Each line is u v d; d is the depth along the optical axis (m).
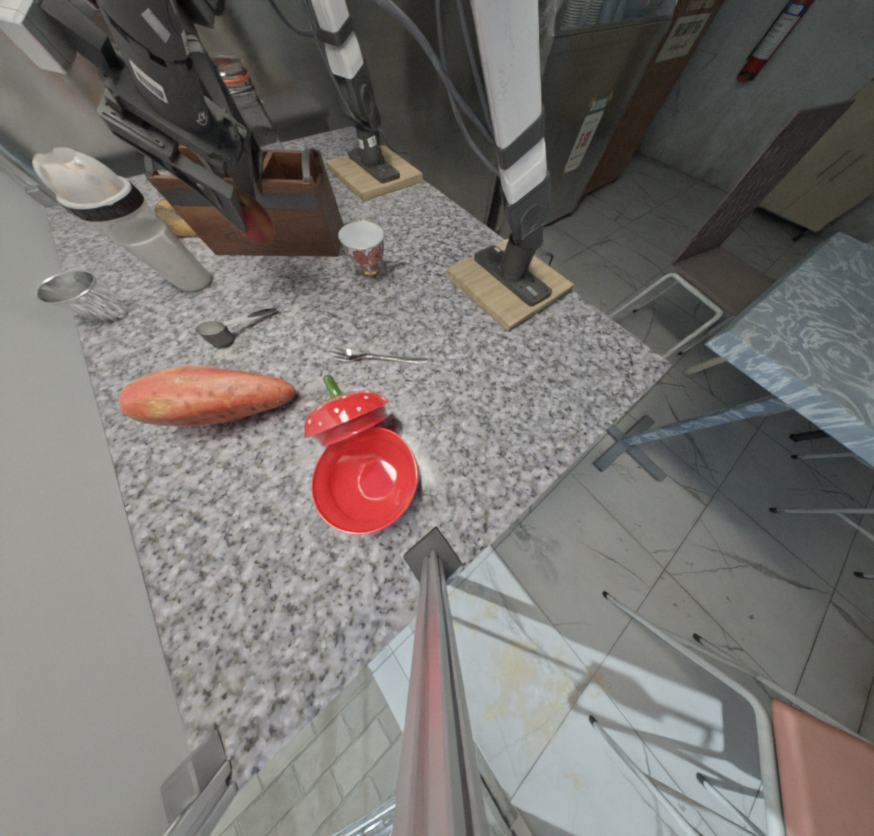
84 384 0.324
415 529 0.280
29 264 0.369
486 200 1.347
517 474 0.312
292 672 0.225
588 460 1.088
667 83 1.595
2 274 0.322
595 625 0.842
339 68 0.425
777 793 0.409
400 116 0.825
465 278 0.436
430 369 0.372
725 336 0.427
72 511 0.233
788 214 1.847
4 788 0.135
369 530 0.222
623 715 0.752
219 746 0.202
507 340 0.404
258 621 0.239
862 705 0.790
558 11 1.002
